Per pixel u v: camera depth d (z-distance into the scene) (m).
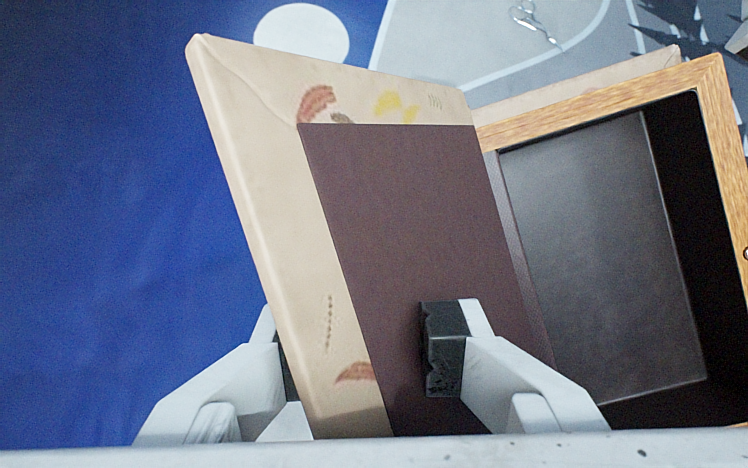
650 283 0.217
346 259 0.085
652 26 0.613
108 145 0.475
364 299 0.087
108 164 0.469
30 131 0.471
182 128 0.491
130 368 0.409
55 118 0.479
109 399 0.400
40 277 0.426
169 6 0.540
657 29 0.612
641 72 0.207
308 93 0.087
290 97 0.082
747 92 0.594
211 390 0.070
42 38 0.508
